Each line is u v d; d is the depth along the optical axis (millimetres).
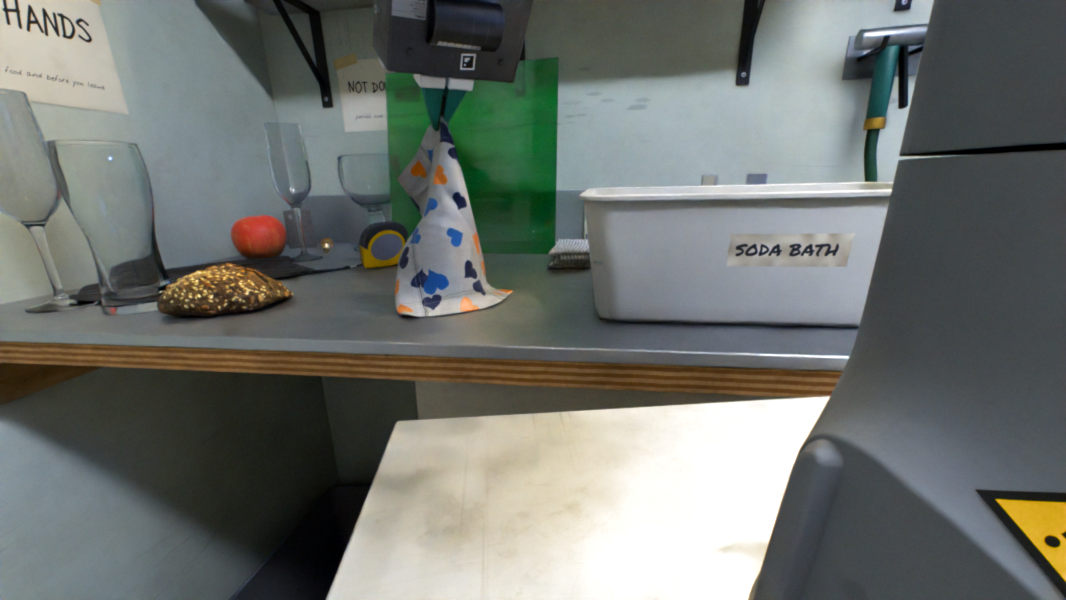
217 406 855
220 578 874
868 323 111
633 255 389
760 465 233
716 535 189
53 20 597
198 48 801
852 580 96
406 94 811
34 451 588
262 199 953
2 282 553
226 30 858
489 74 426
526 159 774
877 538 90
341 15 908
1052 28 69
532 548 185
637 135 889
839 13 786
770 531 190
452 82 431
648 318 409
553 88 746
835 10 786
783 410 286
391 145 835
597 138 902
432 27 366
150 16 720
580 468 235
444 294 465
